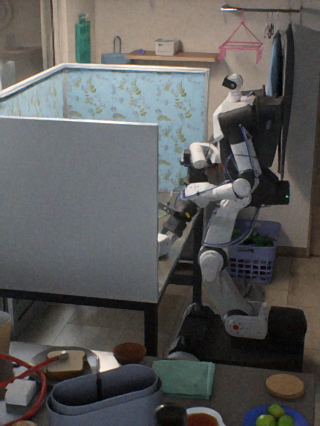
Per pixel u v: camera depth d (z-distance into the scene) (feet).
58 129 9.081
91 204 9.335
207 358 11.654
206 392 6.426
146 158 8.993
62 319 13.968
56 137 9.121
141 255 9.443
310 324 13.863
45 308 14.379
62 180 9.299
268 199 11.158
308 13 15.012
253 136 10.656
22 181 9.407
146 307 9.741
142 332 13.529
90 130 9.008
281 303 14.657
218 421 5.797
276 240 16.557
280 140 15.060
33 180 9.374
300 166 16.098
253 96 11.205
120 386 5.969
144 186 9.120
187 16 15.491
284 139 14.548
